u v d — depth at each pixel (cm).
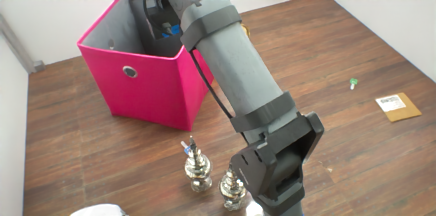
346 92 99.7
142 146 88.7
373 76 104.0
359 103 96.4
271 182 38.9
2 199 70.2
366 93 99.1
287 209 42.5
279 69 107.9
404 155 83.6
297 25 124.7
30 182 82.3
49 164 85.8
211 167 73.4
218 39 35.0
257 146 32.7
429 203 74.5
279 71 107.3
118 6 90.7
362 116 93.0
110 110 94.9
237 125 36.7
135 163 85.1
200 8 34.8
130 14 97.1
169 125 92.6
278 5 135.0
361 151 84.9
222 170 82.7
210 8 35.2
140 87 81.6
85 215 65.7
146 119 93.0
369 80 102.9
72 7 103.7
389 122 91.1
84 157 86.9
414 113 92.4
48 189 80.7
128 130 92.7
